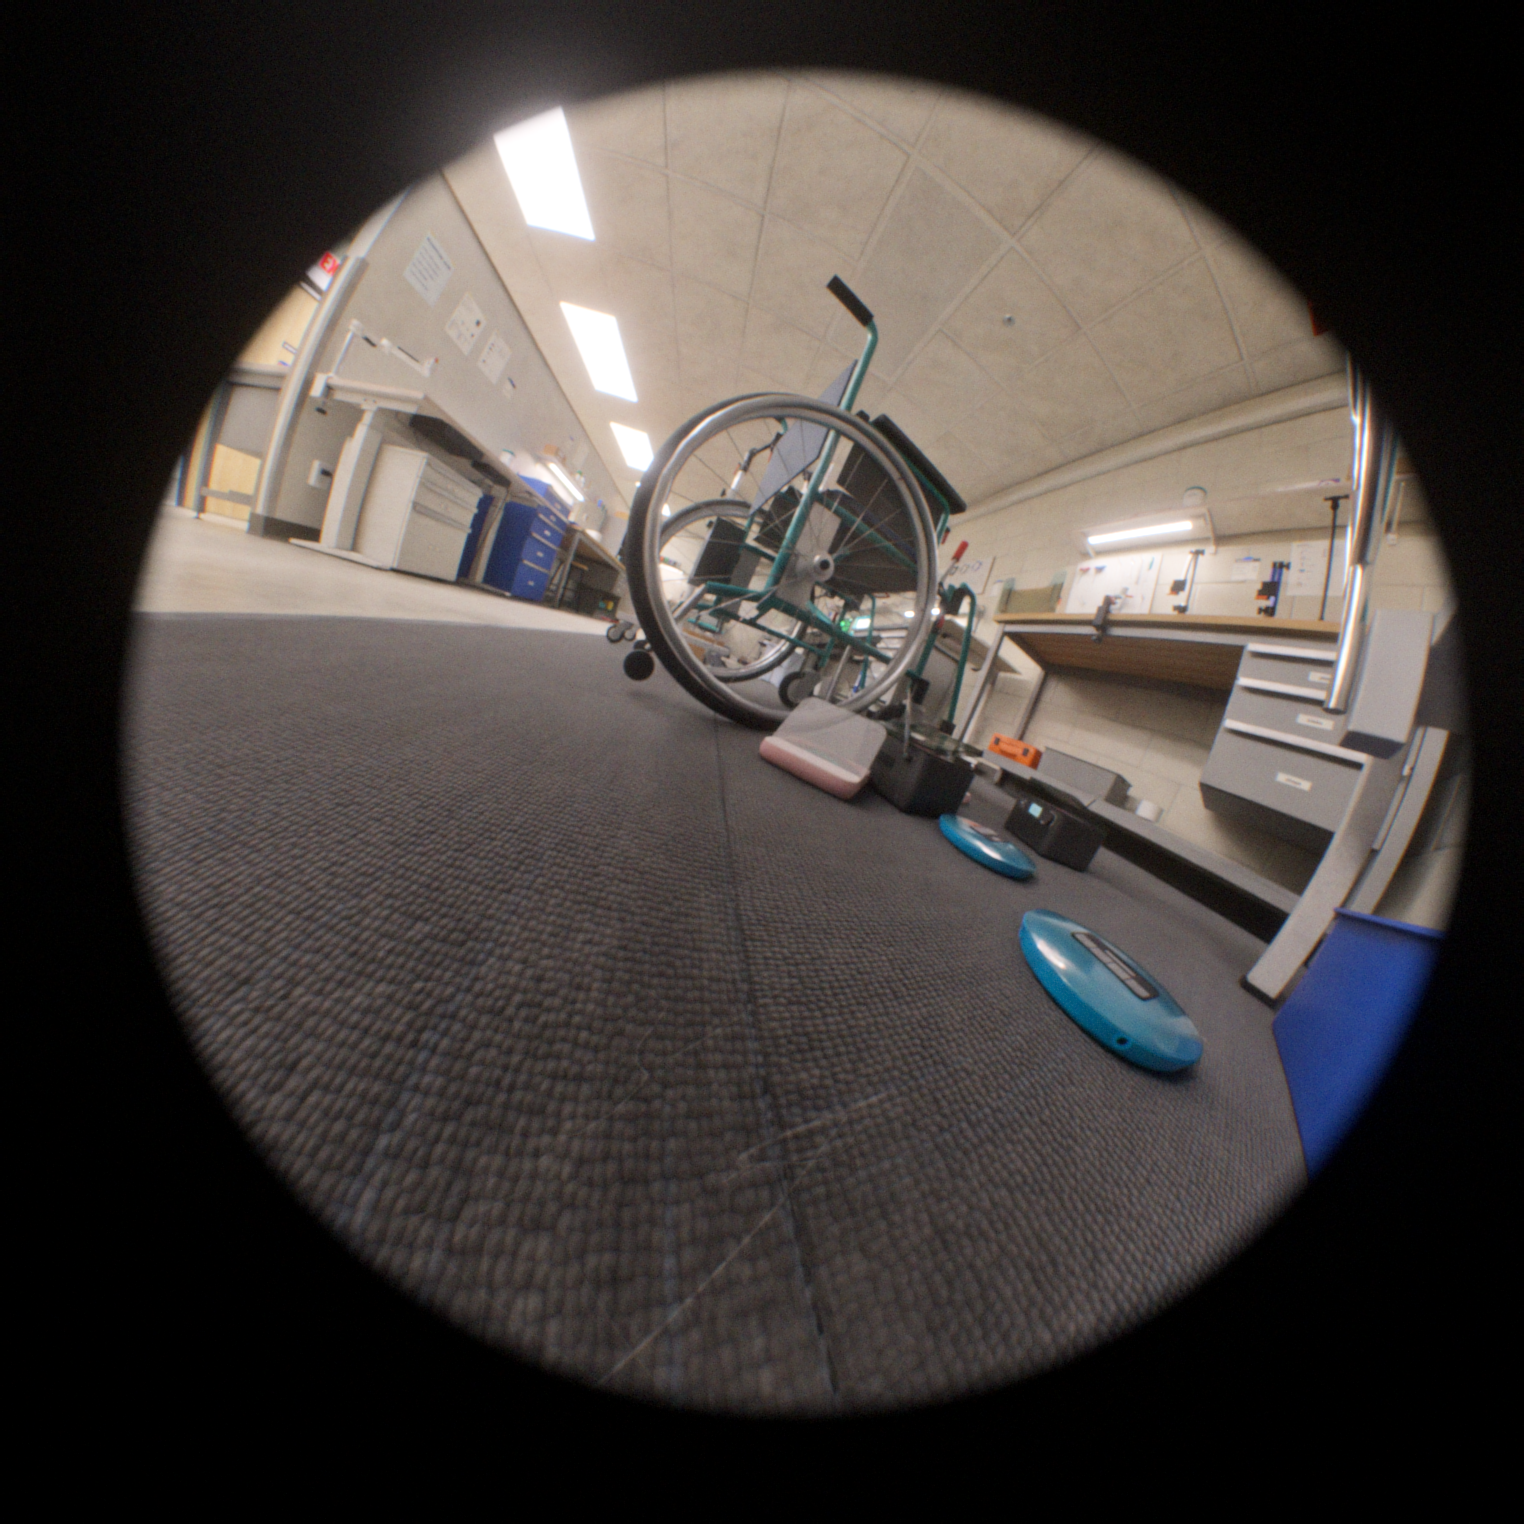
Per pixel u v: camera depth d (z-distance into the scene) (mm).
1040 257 508
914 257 724
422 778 104
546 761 176
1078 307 630
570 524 2027
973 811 605
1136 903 367
